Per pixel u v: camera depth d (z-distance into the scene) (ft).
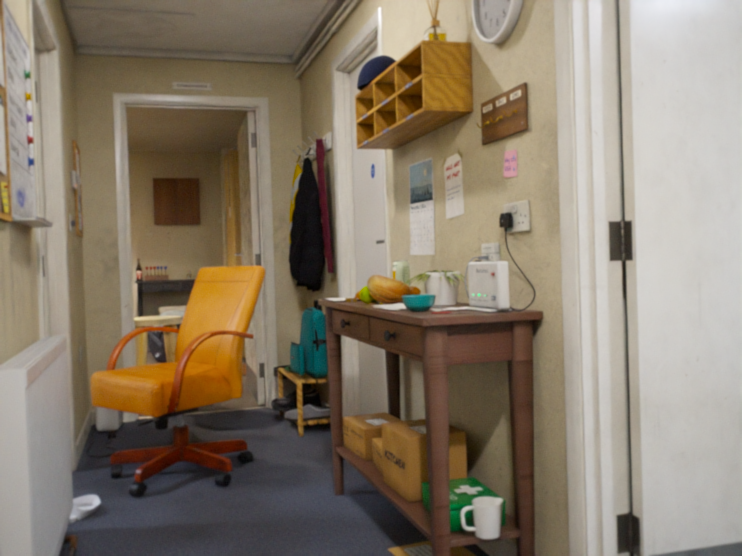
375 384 12.463
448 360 6.460
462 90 7.803
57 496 7.154
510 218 7.022
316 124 14.898
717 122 6.160
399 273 9.213
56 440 7.248
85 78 15.031
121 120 15.207
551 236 6.437
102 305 15.163
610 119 6.104
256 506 9.614
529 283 6.800
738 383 6.239
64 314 11.536
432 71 7.704
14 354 7.023
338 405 9.935
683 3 6.065
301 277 14.440
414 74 8.552
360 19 11.693
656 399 6.039
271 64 16.114
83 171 15.036
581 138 6.027
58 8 12.200
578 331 6.069
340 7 12.389
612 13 6.100
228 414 15.667
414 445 7.556
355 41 11.835
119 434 14.102
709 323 6.160
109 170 15.179
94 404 10.877
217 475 10.536
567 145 6.072
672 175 6.055
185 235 28.752
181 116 22.197
